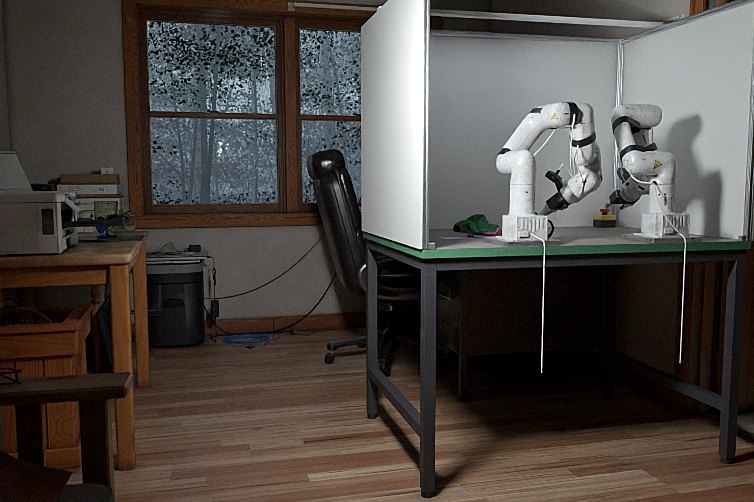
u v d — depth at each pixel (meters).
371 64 2.615
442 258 2.108
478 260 2.136
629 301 3.328
